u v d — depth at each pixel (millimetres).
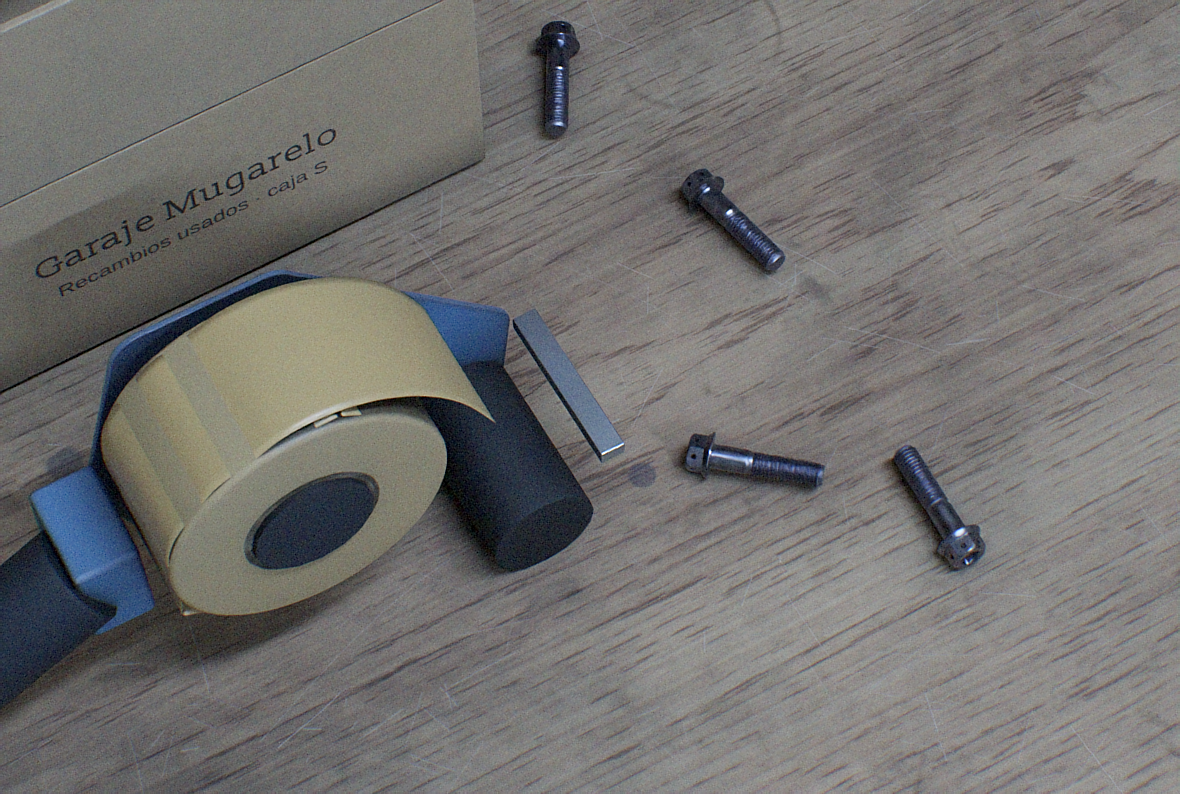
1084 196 980
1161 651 884
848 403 936
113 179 890
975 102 1003
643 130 998
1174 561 902
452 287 964
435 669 886
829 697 878
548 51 1006
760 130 998
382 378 799
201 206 924
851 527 911
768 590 899
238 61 880
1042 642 887
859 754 867
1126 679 879
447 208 982
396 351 811
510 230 976
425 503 845
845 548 907
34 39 823
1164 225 973
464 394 824
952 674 882
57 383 945
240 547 810
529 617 895
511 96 1008
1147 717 872
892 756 867
